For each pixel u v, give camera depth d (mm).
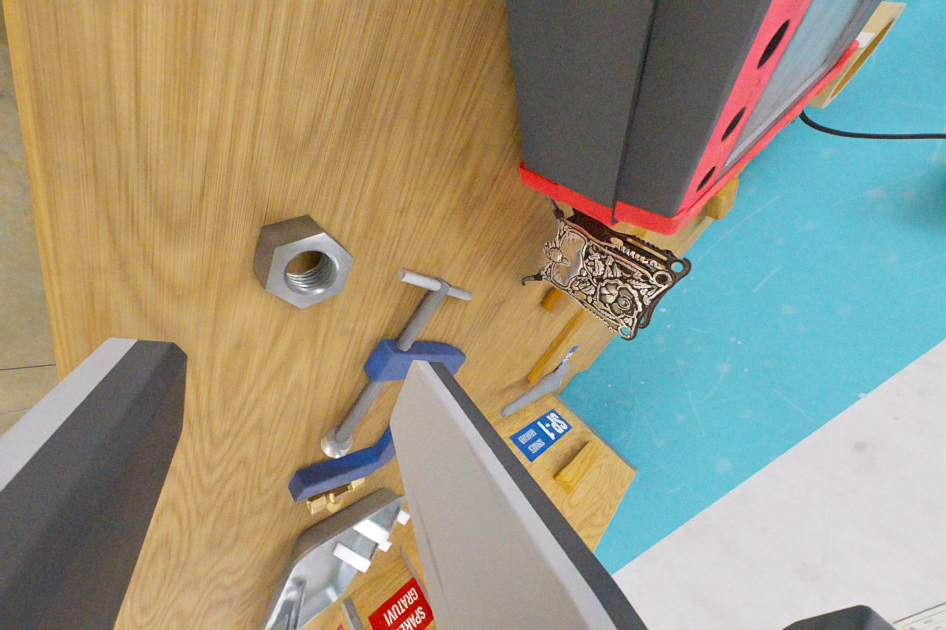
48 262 87
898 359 480
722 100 91
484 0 115
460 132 142
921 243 463
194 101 84
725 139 113
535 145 156
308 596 454
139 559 180
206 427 153
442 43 114
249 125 94
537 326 375
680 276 188
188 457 157
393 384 242
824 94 404
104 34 69
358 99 108
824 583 539
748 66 86
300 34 89
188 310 115
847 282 510
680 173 115
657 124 107
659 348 686
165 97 80
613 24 92
